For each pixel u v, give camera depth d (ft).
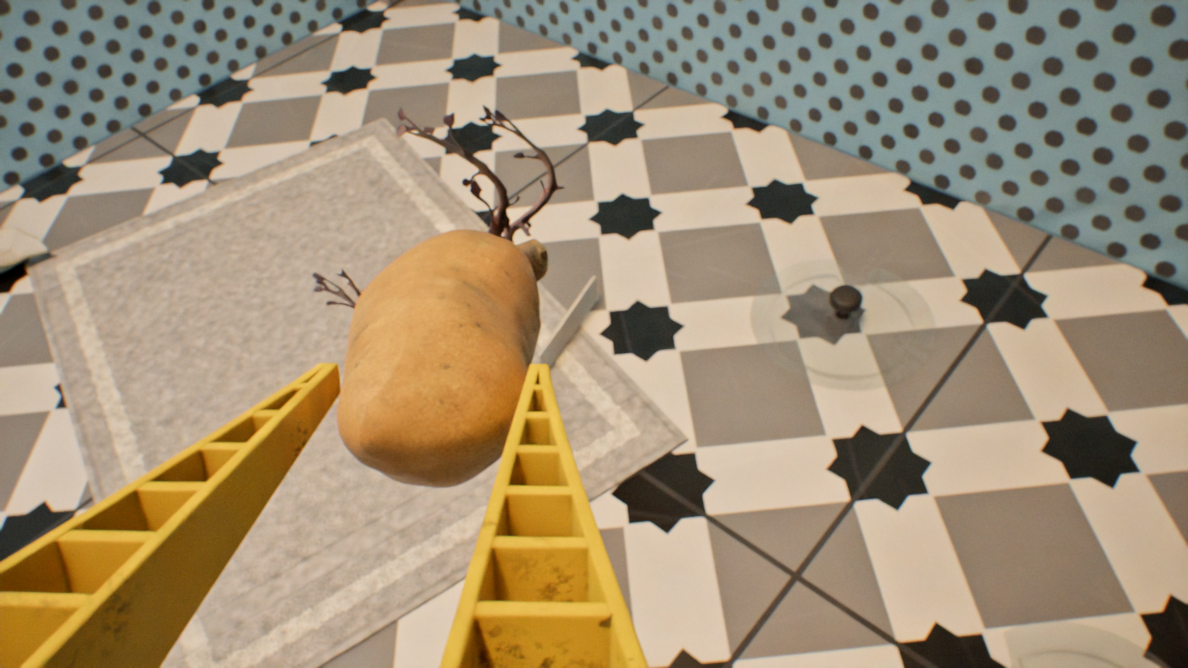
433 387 0.542
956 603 1.879
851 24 2.713
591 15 3.474
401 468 0.540
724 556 1.994
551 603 0.328
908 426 2.214
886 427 2.216
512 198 2.977
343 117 3.411
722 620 1.888
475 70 3.599
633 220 2.854
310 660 1.868
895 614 1.871
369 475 2.198
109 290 2.760
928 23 2.538
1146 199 2.410
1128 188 2.427
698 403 2.309
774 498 2.092
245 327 2.601
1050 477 2.082
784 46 2.936
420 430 0.530
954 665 1.786
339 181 3.091
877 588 1.916
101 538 0.373
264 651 1.888
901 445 2.175
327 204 3.001
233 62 3.684
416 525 2.088
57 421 2.404
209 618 1.950
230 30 3.607
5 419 2.421
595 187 2.991
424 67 3.644
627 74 3.499
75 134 3.313
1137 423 2.174
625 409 2.294
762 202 2.878
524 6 3.715
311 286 2.710
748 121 3.213
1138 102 2.270
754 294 2.580
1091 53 2.277
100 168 3.277
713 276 2.645
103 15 3.194
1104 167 2.438
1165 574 1.891
